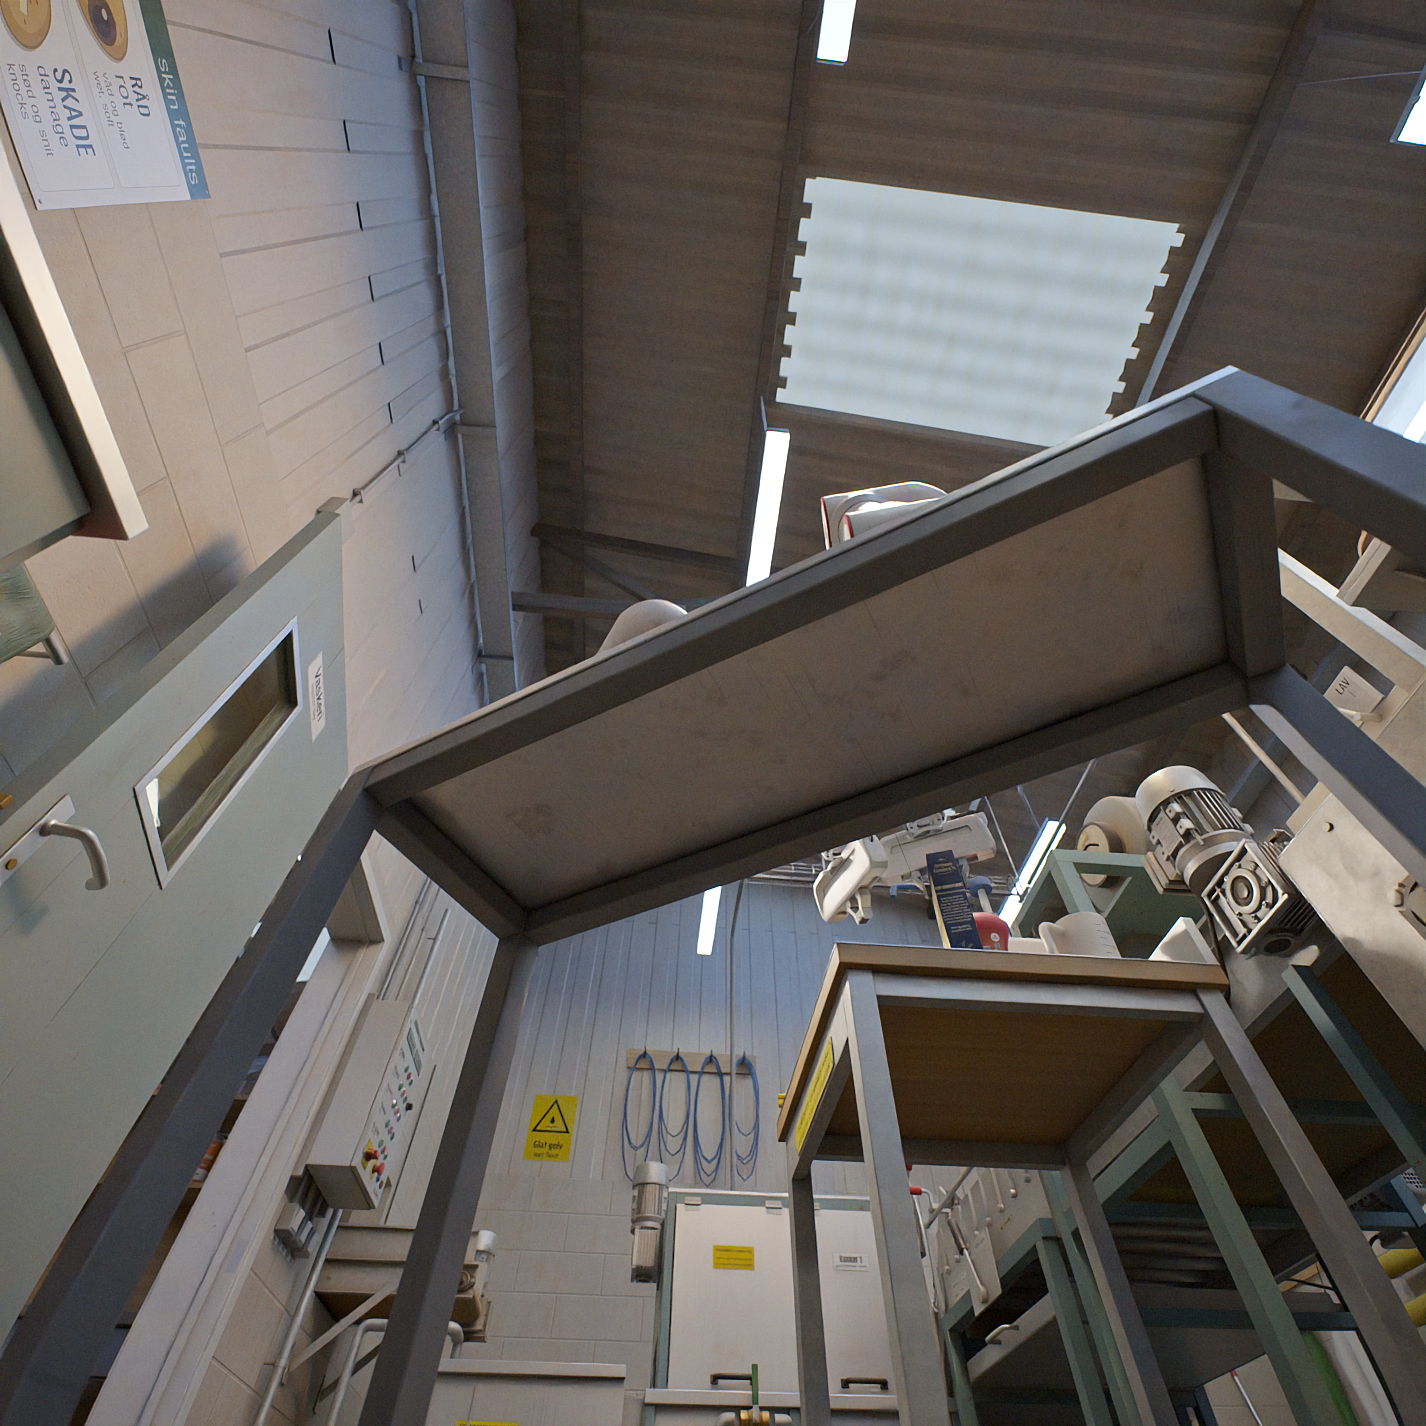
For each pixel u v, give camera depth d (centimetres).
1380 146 327.7
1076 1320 163.6
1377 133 327.5
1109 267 376.5
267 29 175.0
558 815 86.1
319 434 213.8
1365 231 346.7
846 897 126.2
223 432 170.7
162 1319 196.9
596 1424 228.6
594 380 462.4
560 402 475.2
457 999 414.9
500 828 87.5
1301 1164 83.4
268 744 174.3
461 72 253.8
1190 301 364.8
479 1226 438.6
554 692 73.3
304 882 68.4
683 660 68.8
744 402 451.6
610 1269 428.2
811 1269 112.0
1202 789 133.7
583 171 400.4
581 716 72.8
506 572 372.4
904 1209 75.7
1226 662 72.9
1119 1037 109.3
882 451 452.4
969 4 330.5
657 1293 300.9
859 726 78.0
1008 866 620.7
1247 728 494.8
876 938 637.6
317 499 216.1
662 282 426.0
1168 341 379.5
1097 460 57.4
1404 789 55.8
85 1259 44.7
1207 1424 211.5
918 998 96.8
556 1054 528.3
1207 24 317.9
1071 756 75.6
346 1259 268.2
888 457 451.8
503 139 364.3
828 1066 102.3
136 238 140.4
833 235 392.8
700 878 87.1
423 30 249.6
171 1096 53.1
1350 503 44.0
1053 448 61.5
